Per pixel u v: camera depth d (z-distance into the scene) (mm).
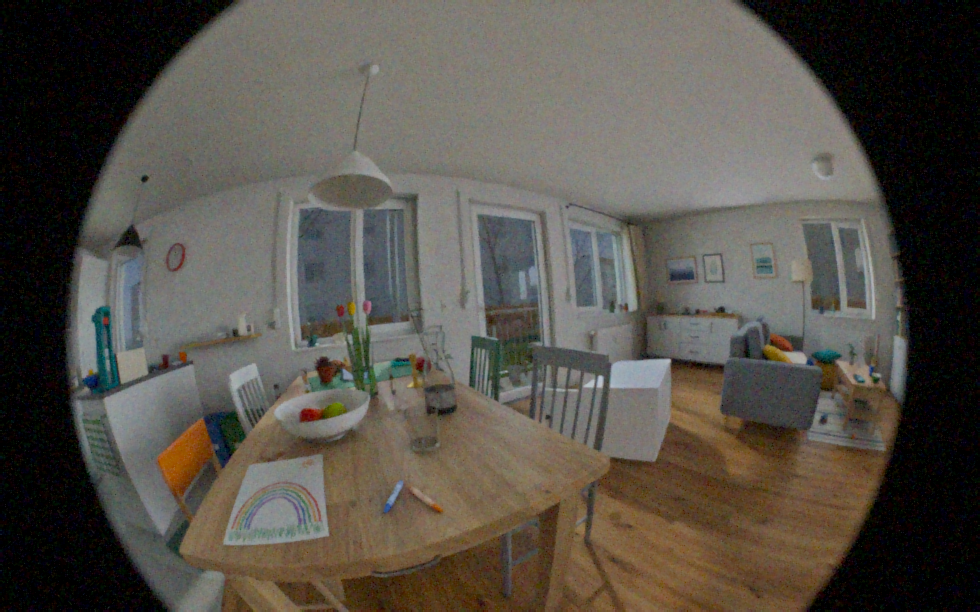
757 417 1158
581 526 1006
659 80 789
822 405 953
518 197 2714
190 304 1241
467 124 1492
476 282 2621
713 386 2363
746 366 1271
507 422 699
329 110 1015
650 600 476
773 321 2156
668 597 452
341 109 1047
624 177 2279
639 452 1392
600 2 339
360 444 588
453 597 663
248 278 1548
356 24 430
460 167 2156
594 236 3500
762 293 2277
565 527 482
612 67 805
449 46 730
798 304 1731
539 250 2971
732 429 1419
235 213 1389
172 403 881
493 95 1181
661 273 3853
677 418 1881
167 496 476
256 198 1475
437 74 943
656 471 1284
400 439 623
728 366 1412
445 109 1291
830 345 1194
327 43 483
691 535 711
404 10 426
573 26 552
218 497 260
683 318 3265
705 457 1240
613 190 2660
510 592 667
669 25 320
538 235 2954
